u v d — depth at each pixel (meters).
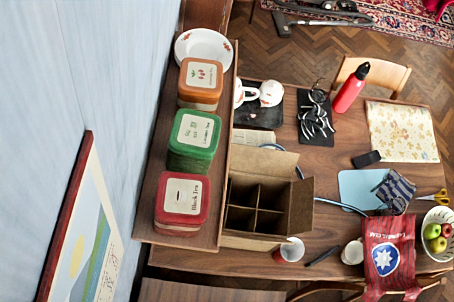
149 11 0.422
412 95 2.385
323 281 1.164
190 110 0.690
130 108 0.393
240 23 2.802
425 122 1.352
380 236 0.992
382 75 1.528
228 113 0.819
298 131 1.354
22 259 0.136
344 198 1.163
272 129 1.361
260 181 1.044
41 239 0.159
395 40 2.761
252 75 2.481
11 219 0.124
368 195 1.164
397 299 1.444
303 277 0.990
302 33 2.759
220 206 0.680
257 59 2.574
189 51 0.902
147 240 0.634
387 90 2.415
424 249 0.943
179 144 0.644
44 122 0.150
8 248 0.122
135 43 0.359
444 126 2.194
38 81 0.138
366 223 1.027
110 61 0.261
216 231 0.646
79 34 0.180
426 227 1.007
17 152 0.126
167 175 0.605
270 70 2.514
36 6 0.125
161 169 0.730
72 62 0.176
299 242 0.982
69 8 0.160
